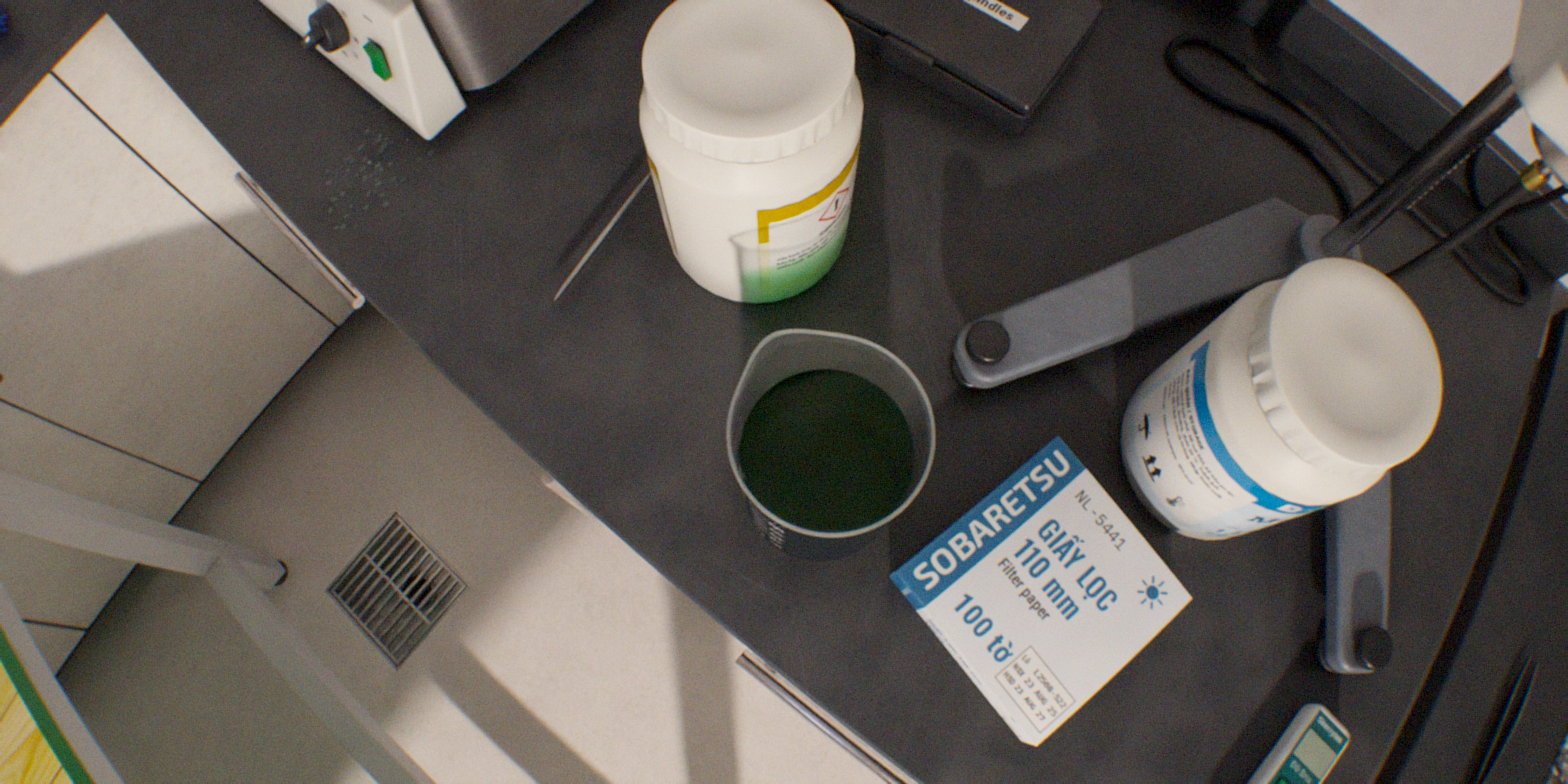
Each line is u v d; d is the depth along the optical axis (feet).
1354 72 1.888
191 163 3.072
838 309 1.762
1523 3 0.659
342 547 4.495
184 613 4.339
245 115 1.975
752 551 1.595
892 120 1.922
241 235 3.562
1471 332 1.732
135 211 2.948
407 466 4.659
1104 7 2.052
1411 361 1.107
